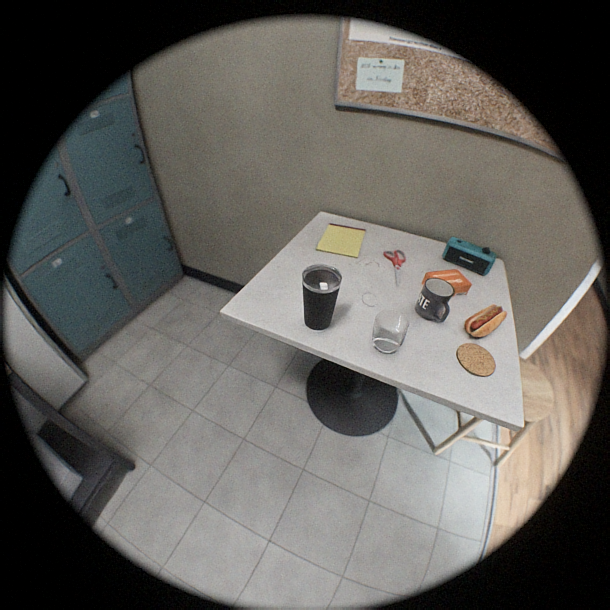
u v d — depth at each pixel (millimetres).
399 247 980
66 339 1265
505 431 1215
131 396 1286
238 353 1507
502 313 681
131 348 1497
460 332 689
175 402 1281
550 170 702
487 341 669
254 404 1296
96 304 1377
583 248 787
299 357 1503
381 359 620
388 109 799
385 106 795
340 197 1100
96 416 1194
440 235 1022
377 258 921
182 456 1104
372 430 1216
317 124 941
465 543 880
